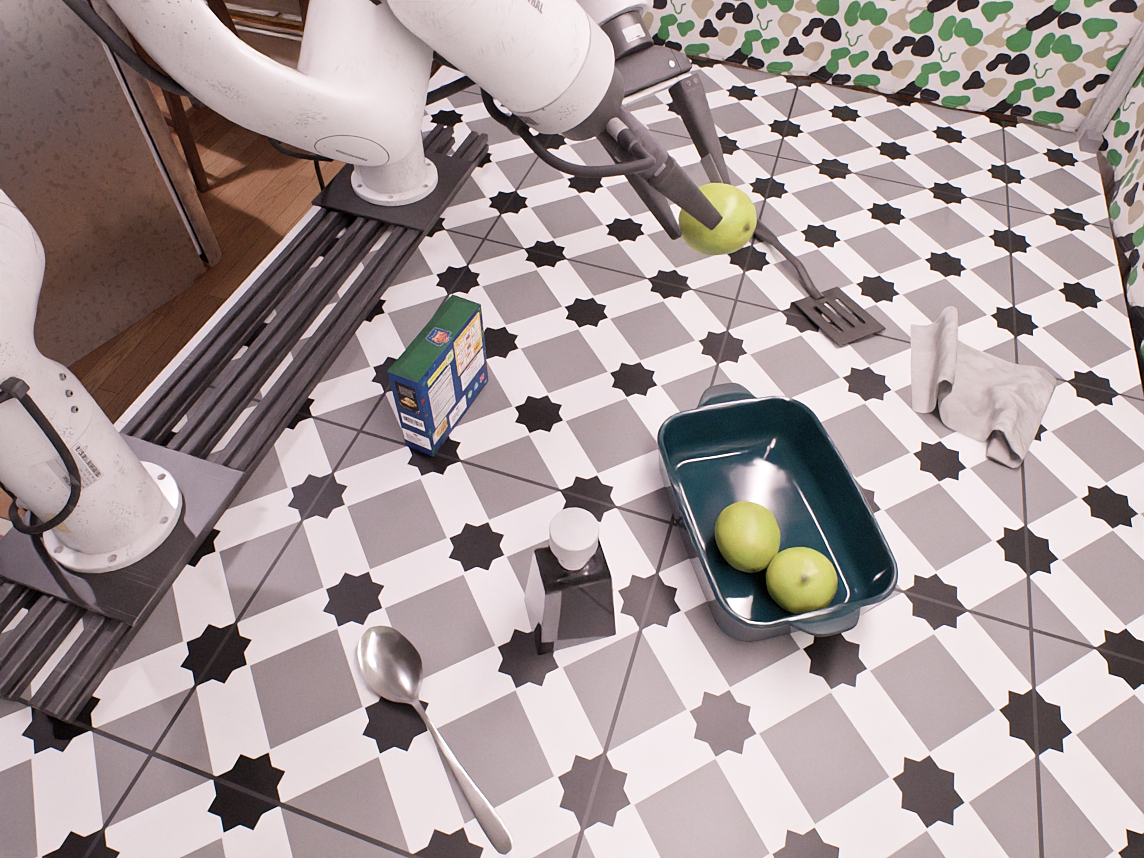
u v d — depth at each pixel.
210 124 2.503
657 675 0.707
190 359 0.888
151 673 0.689
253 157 2.395
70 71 1.496
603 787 0.645
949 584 0.777
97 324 1.804
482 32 0.397
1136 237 1.110
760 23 1.379
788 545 0.790
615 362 0.952
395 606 0.739
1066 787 0.658
